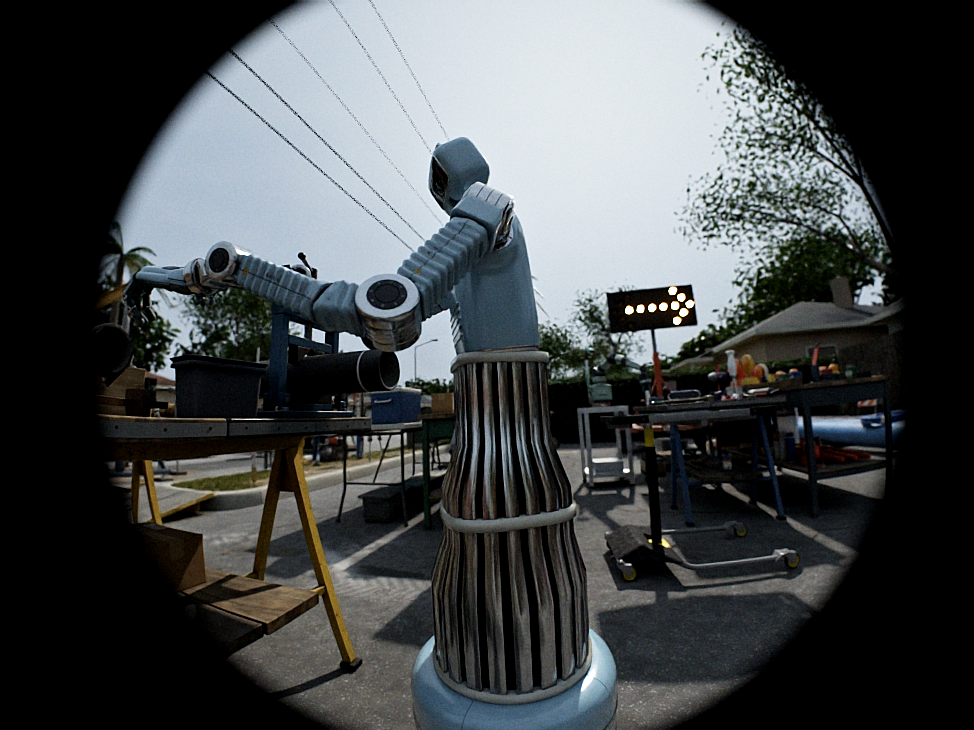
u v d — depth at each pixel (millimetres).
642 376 3393
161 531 904
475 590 636
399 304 501
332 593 1049
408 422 2778
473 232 620
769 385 2510
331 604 1026
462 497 686
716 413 1541
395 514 2753
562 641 632
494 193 671
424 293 538
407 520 2591
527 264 806
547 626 621
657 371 6270
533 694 585
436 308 1072
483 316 751
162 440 531
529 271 808
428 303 570
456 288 794
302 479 1131
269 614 778
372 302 496
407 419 2765
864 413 6729
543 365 795
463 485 729
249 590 897
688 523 2184
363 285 512
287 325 986
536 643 629
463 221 623
